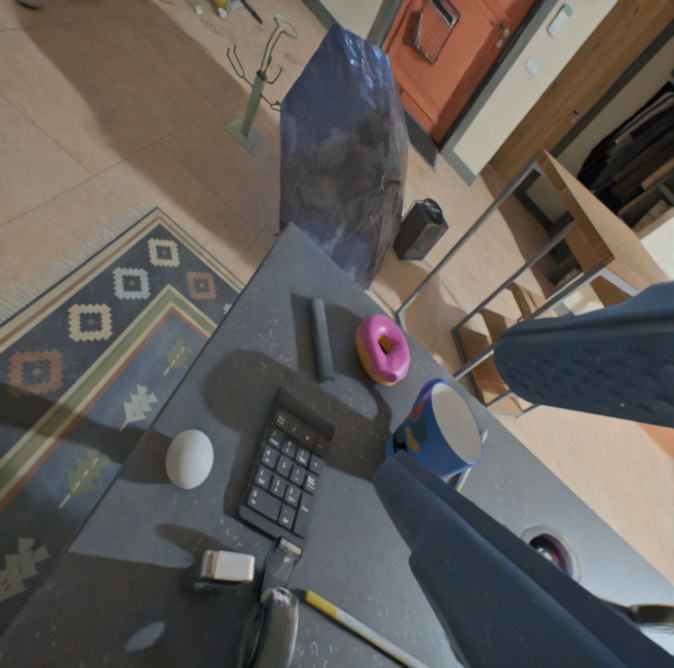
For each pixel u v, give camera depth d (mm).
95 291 1115
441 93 3846
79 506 861
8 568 758
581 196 1330
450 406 451
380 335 540
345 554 375
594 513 713
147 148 1521
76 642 241
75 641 241
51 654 233
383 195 1537
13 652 225
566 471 2321
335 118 1363
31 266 1051
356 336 527
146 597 269
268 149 2054
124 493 290
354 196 1463
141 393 1054
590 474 2493
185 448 294
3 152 1162
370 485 434
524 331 87
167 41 1967
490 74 3546
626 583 660
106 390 1006
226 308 1369
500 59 3467
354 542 387
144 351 1115
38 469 852
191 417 348
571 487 2262
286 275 519
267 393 410
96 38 1653
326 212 1436
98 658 243
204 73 2034
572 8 3063
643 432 3545
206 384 373
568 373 75
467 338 2249
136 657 253
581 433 2725
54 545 809
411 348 614
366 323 519
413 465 77
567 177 1360
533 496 621
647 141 3889
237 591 304
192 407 353
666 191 3273
